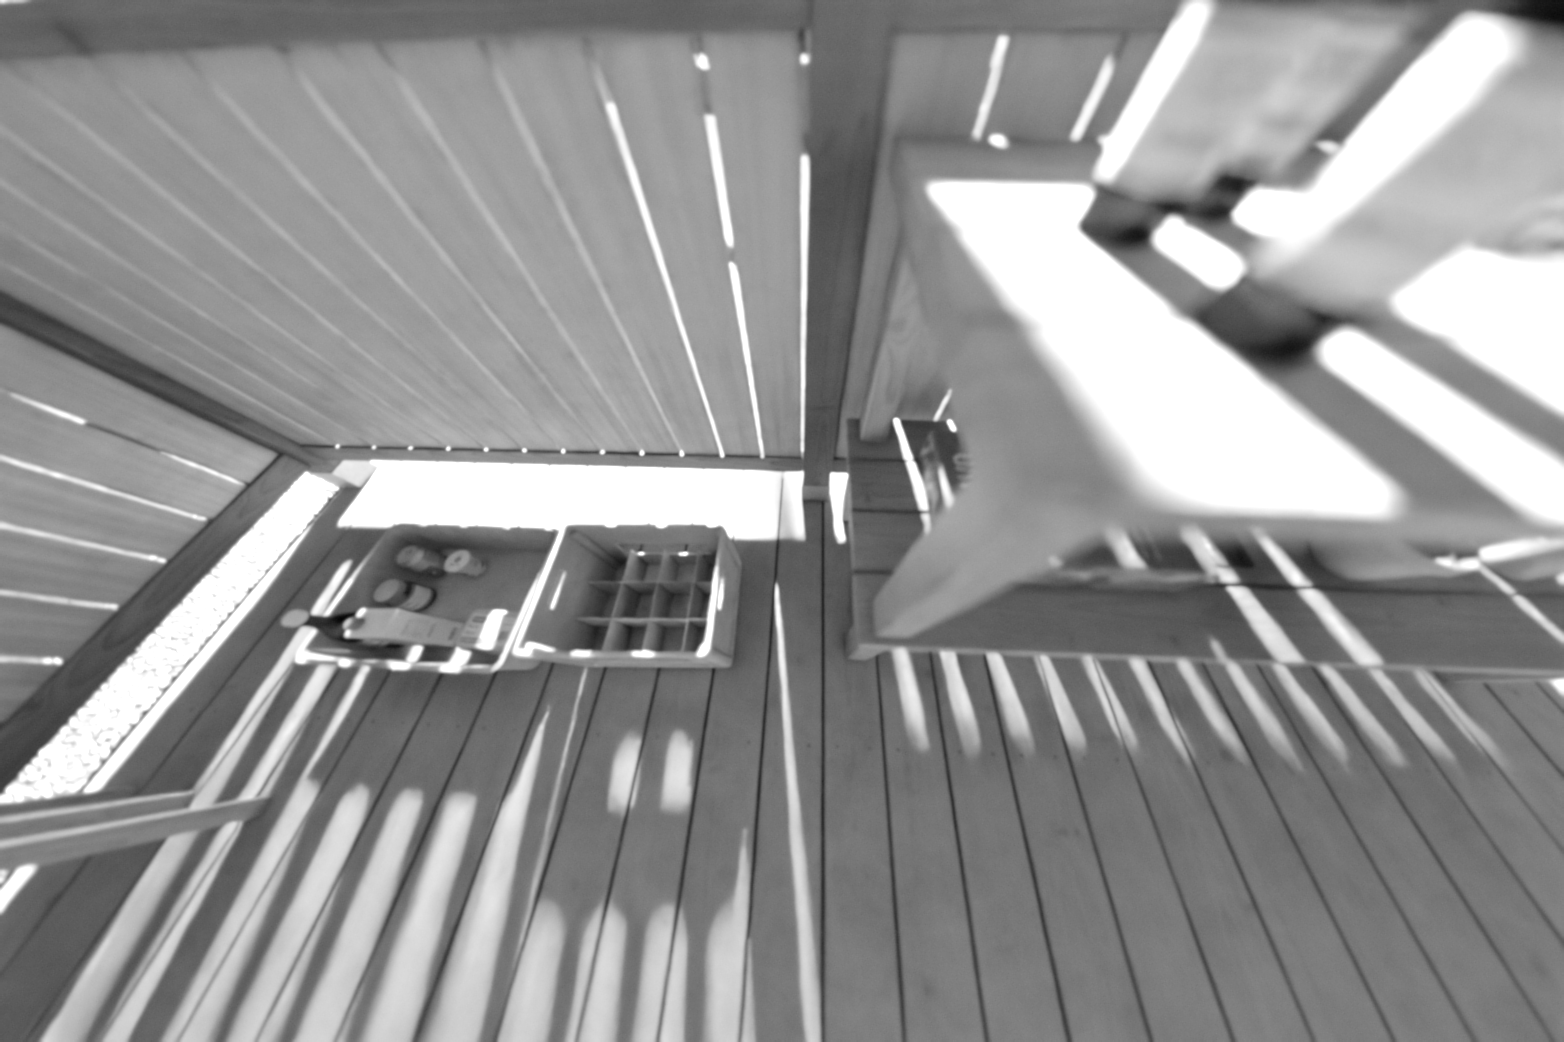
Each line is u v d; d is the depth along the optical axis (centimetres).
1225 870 67.3
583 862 68.8
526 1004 59.3
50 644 69.5
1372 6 17.2
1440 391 15.9
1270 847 69.0
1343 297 14.1
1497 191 10.9
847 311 57.4
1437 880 66.0
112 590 76.1
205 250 55.2
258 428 94.7
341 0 32.0
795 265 54.6
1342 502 12.7
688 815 72.5
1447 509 12.6
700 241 52.1
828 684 85.2
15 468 65.7
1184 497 12.9
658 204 48.3
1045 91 37.7
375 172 46.3
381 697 84.3
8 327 64.5
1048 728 80.1
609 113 41.0
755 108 39.8
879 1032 57.5
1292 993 59.5
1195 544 52.1
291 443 101.1
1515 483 13.1
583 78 38.2
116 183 47.5
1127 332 18.4
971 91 38.0
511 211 49.5
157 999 59.3
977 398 17.4
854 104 37.1
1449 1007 57.8
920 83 37.6
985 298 20.3
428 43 36.3
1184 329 18.5
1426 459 13.8
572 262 55.4
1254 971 60.5
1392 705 82.0
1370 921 63.3
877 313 60.9
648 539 85.2
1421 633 53.0
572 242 52.8
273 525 110.6
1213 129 18.1
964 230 25.3
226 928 63.9
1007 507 14.6
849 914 64.8
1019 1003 59.0
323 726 81.1
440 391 81.6
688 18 32.5
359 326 66.9
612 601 95.2
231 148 44.1
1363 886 65.8
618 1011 58.9
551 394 81.1
